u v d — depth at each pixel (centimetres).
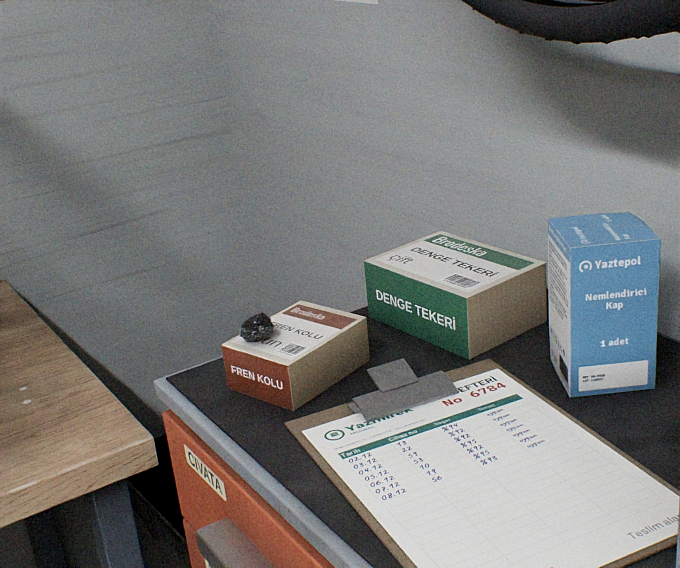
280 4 148.0
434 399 90.0
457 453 81.6
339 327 96.1
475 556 69.2
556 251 88.5
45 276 165.0
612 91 96.9
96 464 106.6
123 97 163.6
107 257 170.2
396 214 137.2
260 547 85.5
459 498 75.8
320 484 80.0
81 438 110.6
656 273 84.7
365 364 99.0
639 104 94.4
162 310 179.1
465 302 95.5
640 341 87.3
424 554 69.9
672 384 89.8
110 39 159.6
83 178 163.8
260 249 180.3
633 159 97.1
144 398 182.3
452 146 121.7
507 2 82.5
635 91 94.4
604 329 86.6
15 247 160.7
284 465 83.1
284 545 80.2
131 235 171.5
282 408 92.2
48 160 159.6
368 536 73.1
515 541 70.4
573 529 71.0
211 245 180.9
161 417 185.5
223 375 99.6
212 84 171.8
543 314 103.7
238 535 88.2
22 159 157.3
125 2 159.2
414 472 79.6
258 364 92.3
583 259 83.9
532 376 93.6
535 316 102.9
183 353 184.2
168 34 164.8
